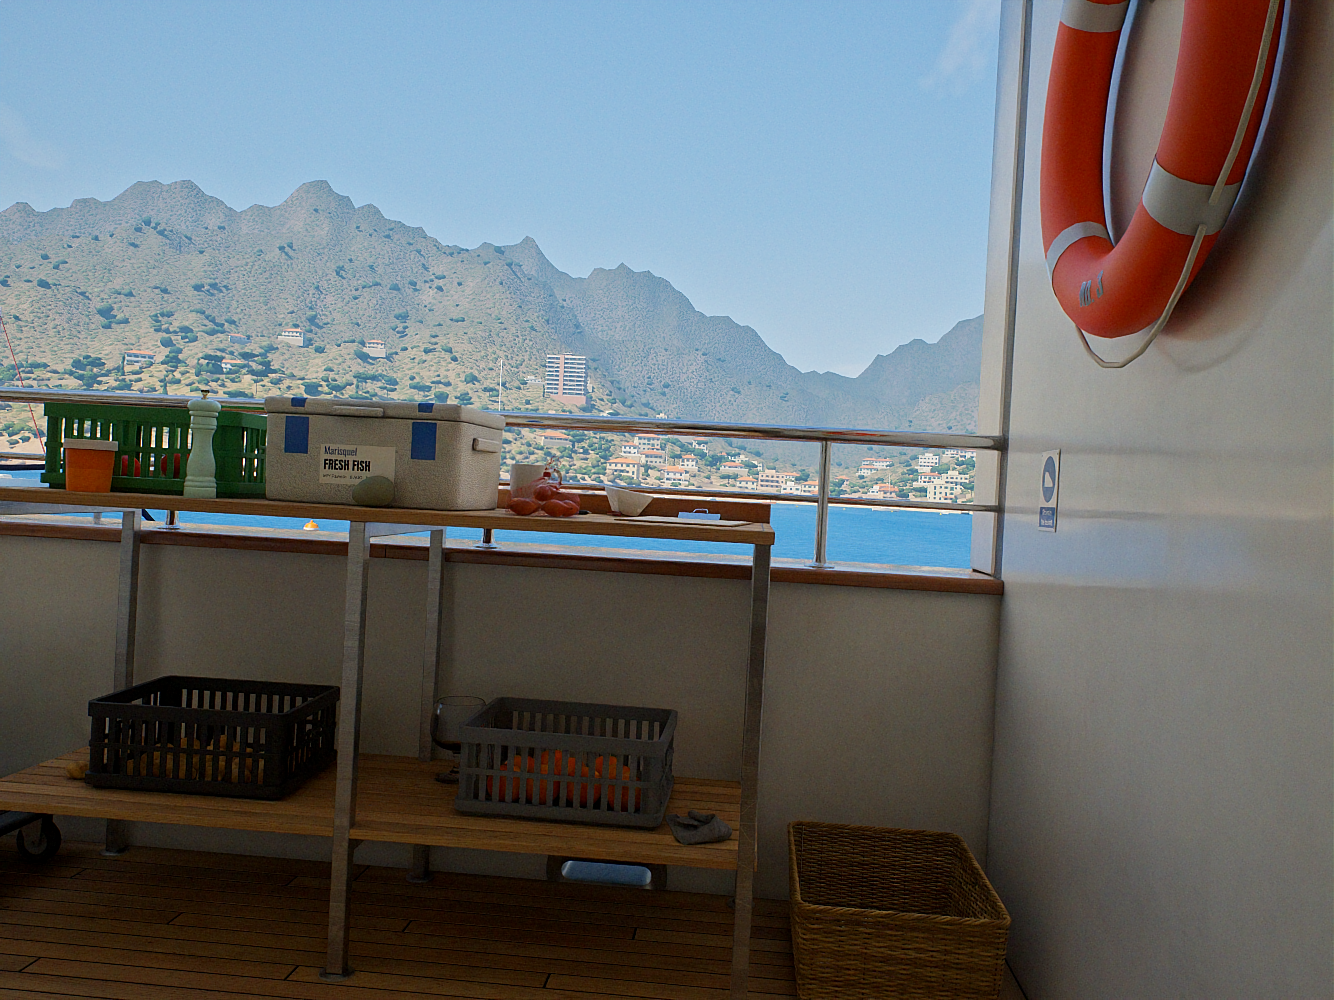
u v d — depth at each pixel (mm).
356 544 1848
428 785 2139
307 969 1877
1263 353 1152
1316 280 1050
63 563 2454
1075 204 1645
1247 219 1208
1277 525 1101
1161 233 1232
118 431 2007
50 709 2457
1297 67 1111
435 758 2384
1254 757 1123
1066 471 1854
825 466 2360
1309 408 1050
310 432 1969
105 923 2019
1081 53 1639
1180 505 1353
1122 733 1514
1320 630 1008
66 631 2454
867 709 2307
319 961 1910
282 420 1976
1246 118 1098
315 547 2380
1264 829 1094
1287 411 1093
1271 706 1093
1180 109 1164
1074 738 1729
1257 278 1176
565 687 2360
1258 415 1156
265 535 2425
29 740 2461
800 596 2318
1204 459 1288
